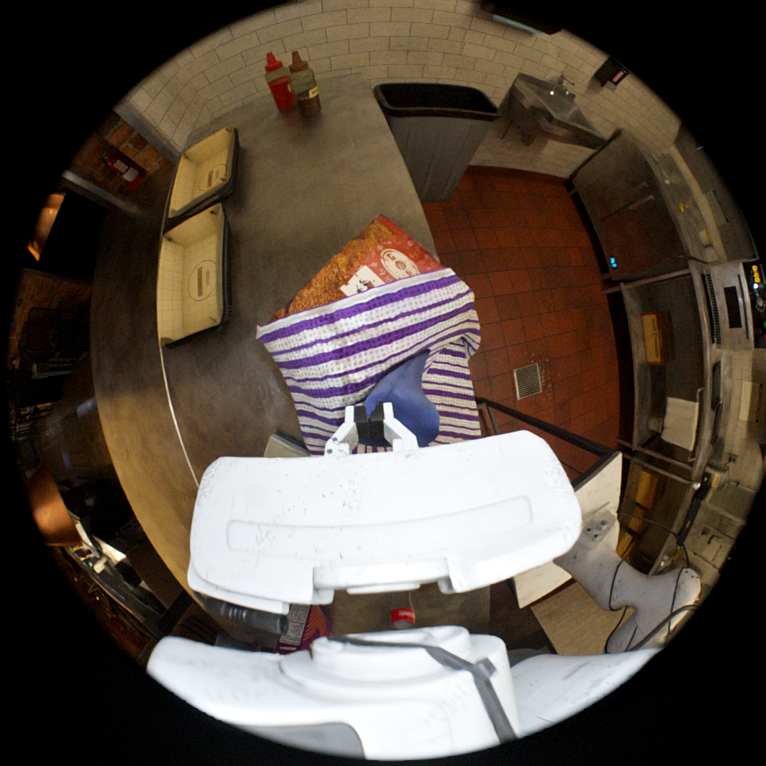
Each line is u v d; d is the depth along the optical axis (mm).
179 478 365
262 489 96
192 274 336
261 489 96
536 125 528
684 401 677
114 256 313
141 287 332
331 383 216
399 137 664
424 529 85
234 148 277
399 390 177
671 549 621
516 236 1299
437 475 104
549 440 1399
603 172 797
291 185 339
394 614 309
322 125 328
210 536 71
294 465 109
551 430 667
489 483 98
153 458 359
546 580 400
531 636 560
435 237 1282
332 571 62
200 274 337
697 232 448
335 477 104
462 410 376
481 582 57
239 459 110
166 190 313
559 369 1369
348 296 204
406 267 207
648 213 637
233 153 279
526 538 70
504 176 1264
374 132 336
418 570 62
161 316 294
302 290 211
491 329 1331
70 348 879
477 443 118
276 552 74
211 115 361
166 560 378
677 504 895
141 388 348
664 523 997
